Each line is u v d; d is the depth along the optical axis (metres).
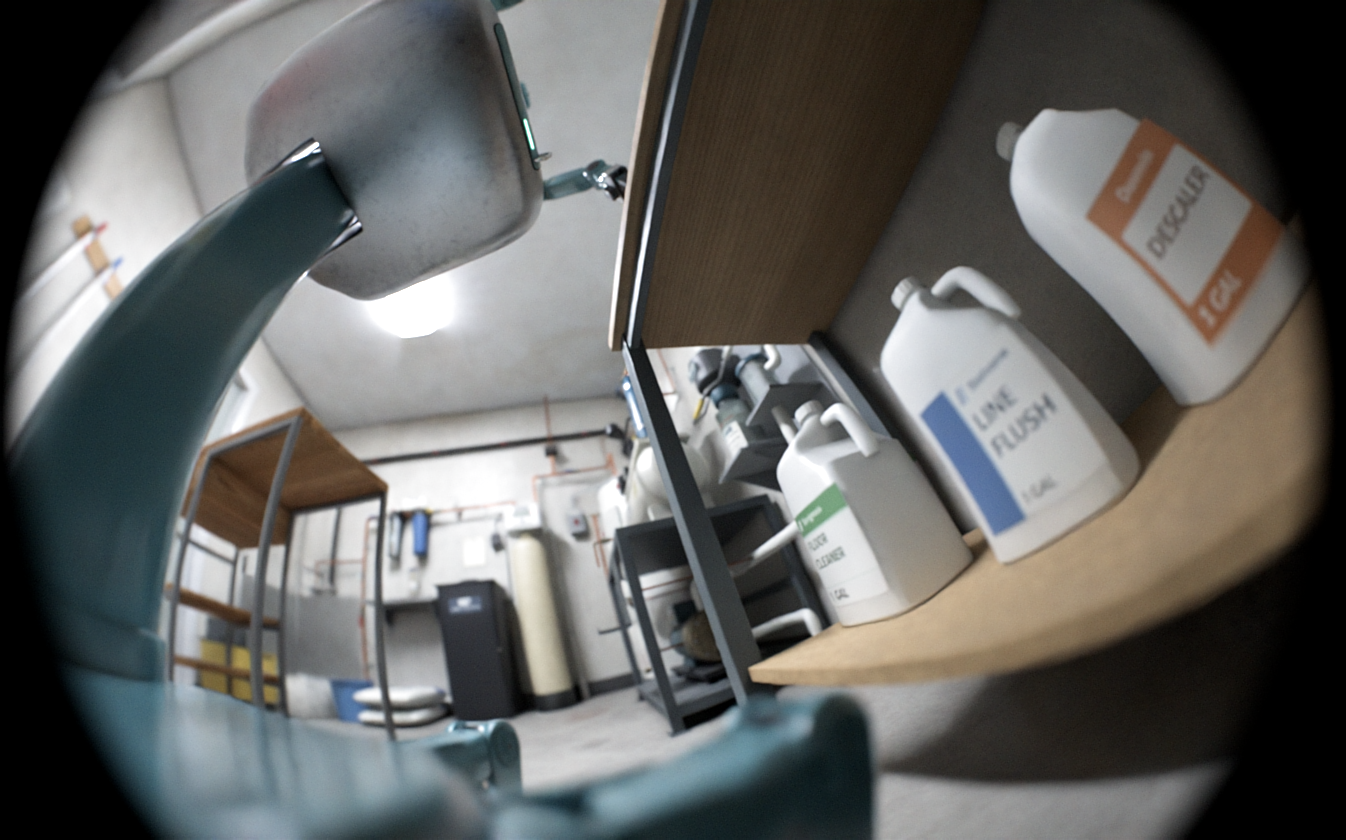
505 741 0.209
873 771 0.089
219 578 0.750
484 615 1.564
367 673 1.305
